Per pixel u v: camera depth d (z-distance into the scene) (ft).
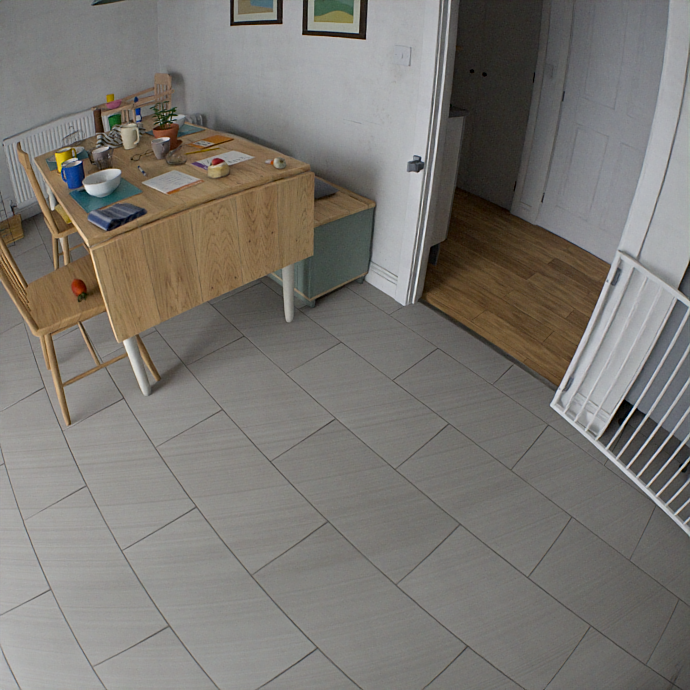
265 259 5.532
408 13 4.698
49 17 7.312
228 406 5.603
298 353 6.379
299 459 5.051
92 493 4.470
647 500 4.410
